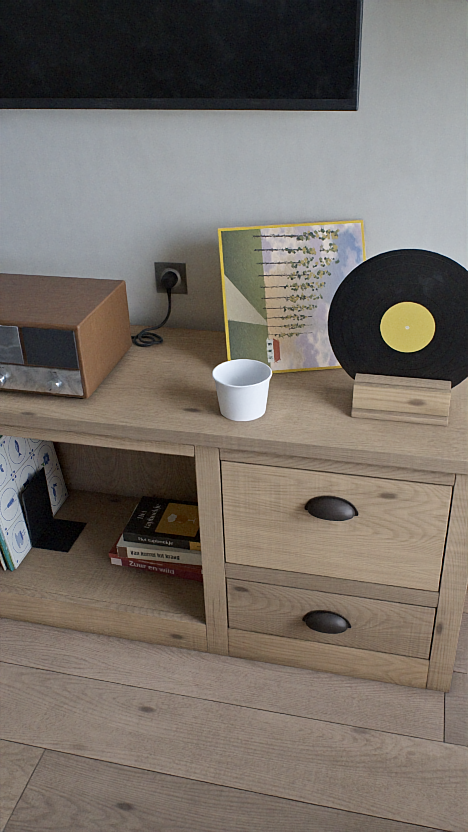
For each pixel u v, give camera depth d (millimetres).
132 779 1509
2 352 1548
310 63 1449
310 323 1654
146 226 1784
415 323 1440
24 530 1956
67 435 1561
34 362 1541
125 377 1660
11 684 1721
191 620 1751
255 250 1638
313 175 1635
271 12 1421
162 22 1475
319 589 1604
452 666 1623
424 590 1542
